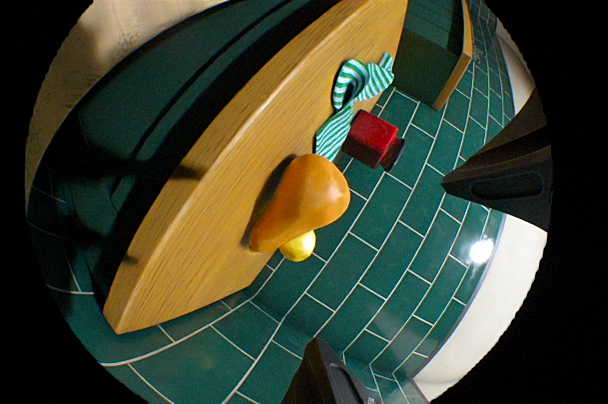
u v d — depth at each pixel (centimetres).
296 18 16.9
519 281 25.6
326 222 17.7
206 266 17.5
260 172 16.7
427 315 32.3
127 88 19.5
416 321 32.4
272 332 28.9
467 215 36.8
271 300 39.2
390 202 41.2
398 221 39.8
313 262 40.3
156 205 11.4
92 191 15.0
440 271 34.8
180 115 15.1
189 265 14.6
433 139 43.4
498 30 47.0
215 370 14.1
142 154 14.8
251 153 14.0
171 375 9.8
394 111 47.1
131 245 10.9
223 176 12.7
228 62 16.1
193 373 11.9
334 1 17.3
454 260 34.7
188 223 12.0
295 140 19.1
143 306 11.3
